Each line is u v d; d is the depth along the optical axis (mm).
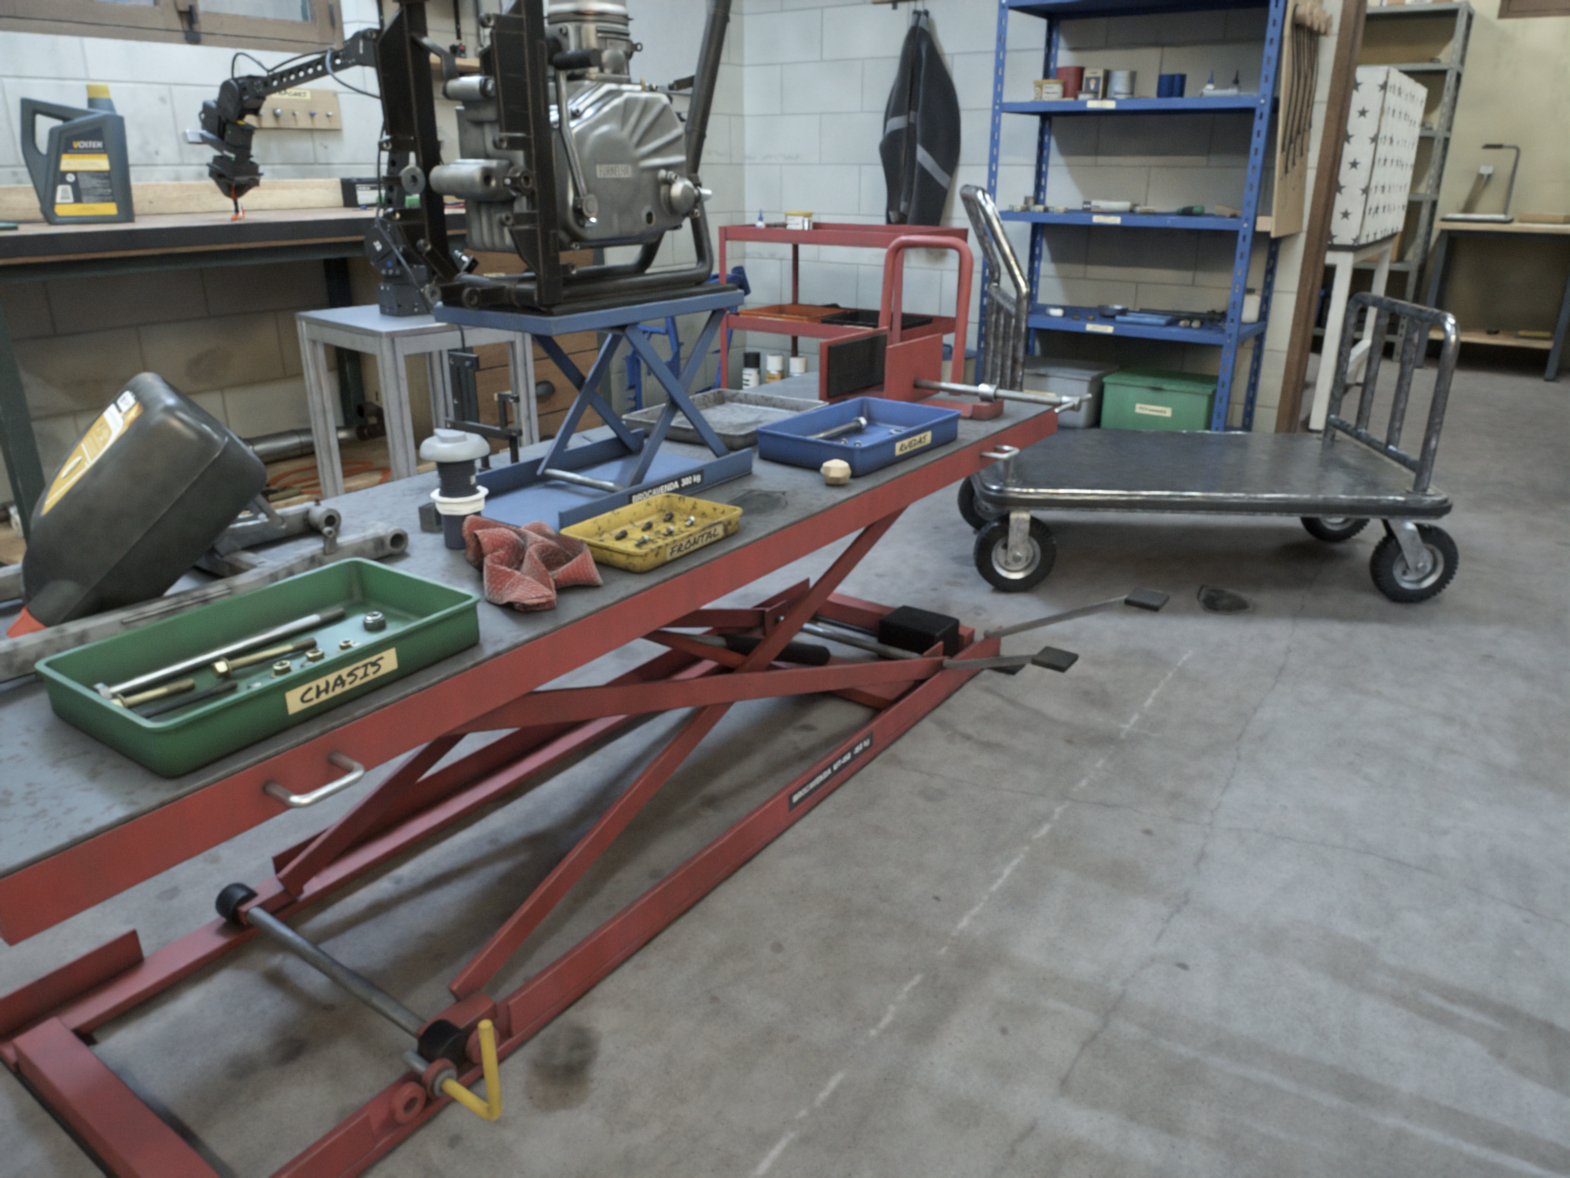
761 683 1610
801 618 1736
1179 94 3480
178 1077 1249
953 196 4256
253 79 2364
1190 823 1746
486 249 1333
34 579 1024
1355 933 1492
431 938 1481
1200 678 2242
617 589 1211
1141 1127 1190
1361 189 3944
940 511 3319
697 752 1956
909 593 2684
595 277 1539
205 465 1043
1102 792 1833
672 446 1825
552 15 1334
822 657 2157
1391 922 1514
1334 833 1719
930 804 1798
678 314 1457
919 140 4145
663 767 1513
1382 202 4290
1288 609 2592
